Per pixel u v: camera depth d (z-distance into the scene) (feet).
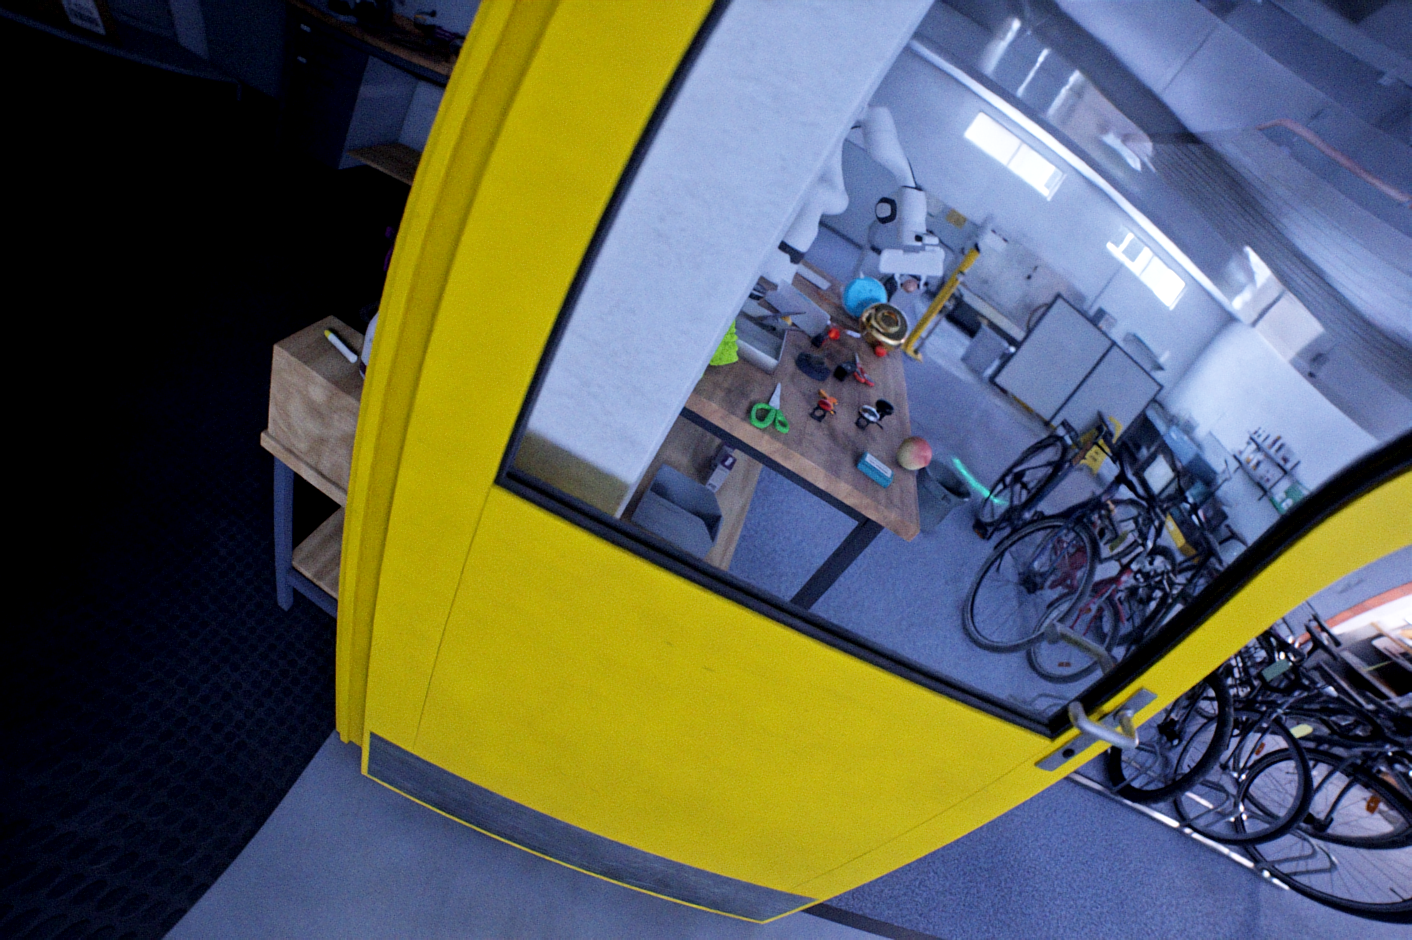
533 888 3.601
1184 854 7.043
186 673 3.289
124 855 2.582
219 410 4.908
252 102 10.204
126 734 2.891
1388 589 13.385
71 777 2.687
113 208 5.992
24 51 7.472
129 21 8.877
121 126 7.335
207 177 7.458
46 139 6.348
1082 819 6.643
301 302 6.625
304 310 6.556
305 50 7.951
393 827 3.422
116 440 4.078
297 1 7.402
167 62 8.549
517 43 1.357
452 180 1.597
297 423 2.917
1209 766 5.945
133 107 7.878
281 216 7.699
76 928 2.407
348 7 7.600
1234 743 10.746
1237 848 7.821
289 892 2.789
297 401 2.837
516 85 1.422
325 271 7.309
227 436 4.782
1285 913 7.193
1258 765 8.396
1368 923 8.126
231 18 9.558
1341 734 6.715
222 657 3.516
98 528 3.564
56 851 2.520
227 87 9.489
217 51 9.950
